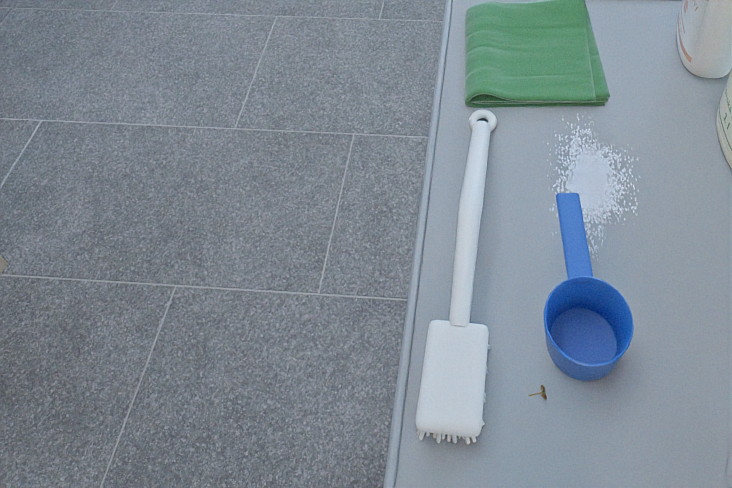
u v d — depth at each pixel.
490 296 0.526
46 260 1.404
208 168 1.549
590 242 0.555
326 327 1.292
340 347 1.265
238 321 1.304
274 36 1.838
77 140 1.615
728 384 0.477
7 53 1.823
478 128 0.612
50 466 1.144
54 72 1.770
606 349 0.493
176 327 1.300
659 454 0.449
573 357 0.490
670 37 0.712
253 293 1.342
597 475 0.442
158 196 1.502
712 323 0.507
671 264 0.540
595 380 0.482
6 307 1.337
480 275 0.538
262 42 1.823
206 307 1.325
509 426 0.463
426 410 0.443
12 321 1.317
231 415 1.190
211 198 1.494
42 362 1.262
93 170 1.554
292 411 1.192
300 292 1.342
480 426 0.438
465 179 0.557
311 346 1.268
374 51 1.788
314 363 1.247
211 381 1.230
